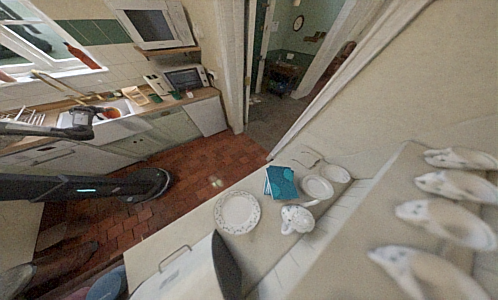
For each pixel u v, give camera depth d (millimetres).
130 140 1187
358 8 1405
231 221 484
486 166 244
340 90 438
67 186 579
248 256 418
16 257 816
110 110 874
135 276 386
